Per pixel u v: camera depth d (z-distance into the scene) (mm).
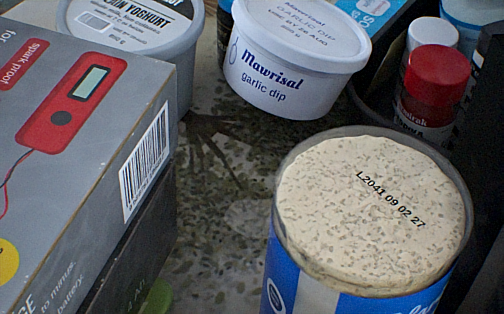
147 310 463
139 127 382
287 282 366
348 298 343
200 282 530
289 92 555
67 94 387
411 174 379
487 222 390
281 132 636
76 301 367
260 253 550
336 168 377
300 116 574
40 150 359
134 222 412
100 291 384
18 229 326
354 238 350
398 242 347
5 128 367
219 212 574
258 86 560
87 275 372
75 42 416
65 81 393
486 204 389
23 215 331
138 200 413
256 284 531
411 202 365
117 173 371
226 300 521
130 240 409
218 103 656
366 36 590
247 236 560
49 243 322
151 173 421
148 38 567
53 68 400
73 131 369
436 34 592
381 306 345
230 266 541
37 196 339
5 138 363
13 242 321
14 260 314
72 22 576
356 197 366
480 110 382
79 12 585
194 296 522
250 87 564
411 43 593
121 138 367
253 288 529
